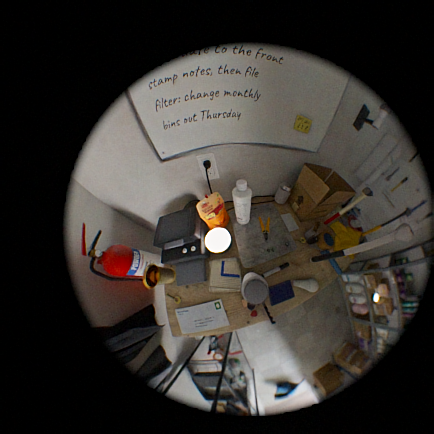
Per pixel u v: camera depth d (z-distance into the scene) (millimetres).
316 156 347
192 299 259
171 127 126
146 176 205
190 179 306
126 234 268
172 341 257
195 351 326
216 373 188
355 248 167
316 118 171
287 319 834
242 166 335
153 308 259
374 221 658
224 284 279
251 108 147
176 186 304
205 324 218
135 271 213
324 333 678
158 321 266
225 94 100
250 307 213
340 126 185
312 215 414
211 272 295
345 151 310
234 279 290
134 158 133
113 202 177
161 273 213
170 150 179
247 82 79
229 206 479
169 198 336
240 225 392
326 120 171
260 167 361
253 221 406
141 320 168
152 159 174
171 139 154
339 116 145
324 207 359
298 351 585
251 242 357
